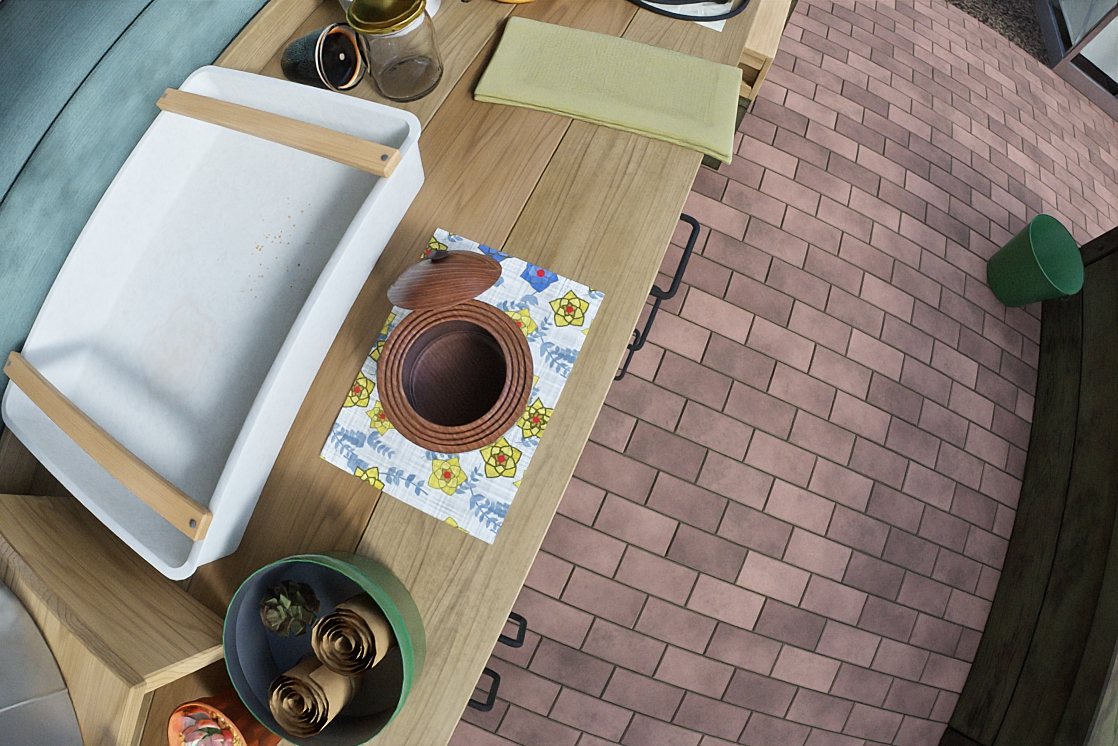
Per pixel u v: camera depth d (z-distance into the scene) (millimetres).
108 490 387
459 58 559
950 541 1227
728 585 1216
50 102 328
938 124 1583
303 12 573
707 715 1133
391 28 429
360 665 335
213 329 474
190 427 450
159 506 340
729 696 1145
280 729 330
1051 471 1145
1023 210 1502
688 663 1169
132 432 447
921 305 1400
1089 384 1088
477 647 410
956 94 1636
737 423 1316
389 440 450
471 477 443
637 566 1232
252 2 506
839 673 1149
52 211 384
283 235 498
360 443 449
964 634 1156
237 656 351
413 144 432
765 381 1343
